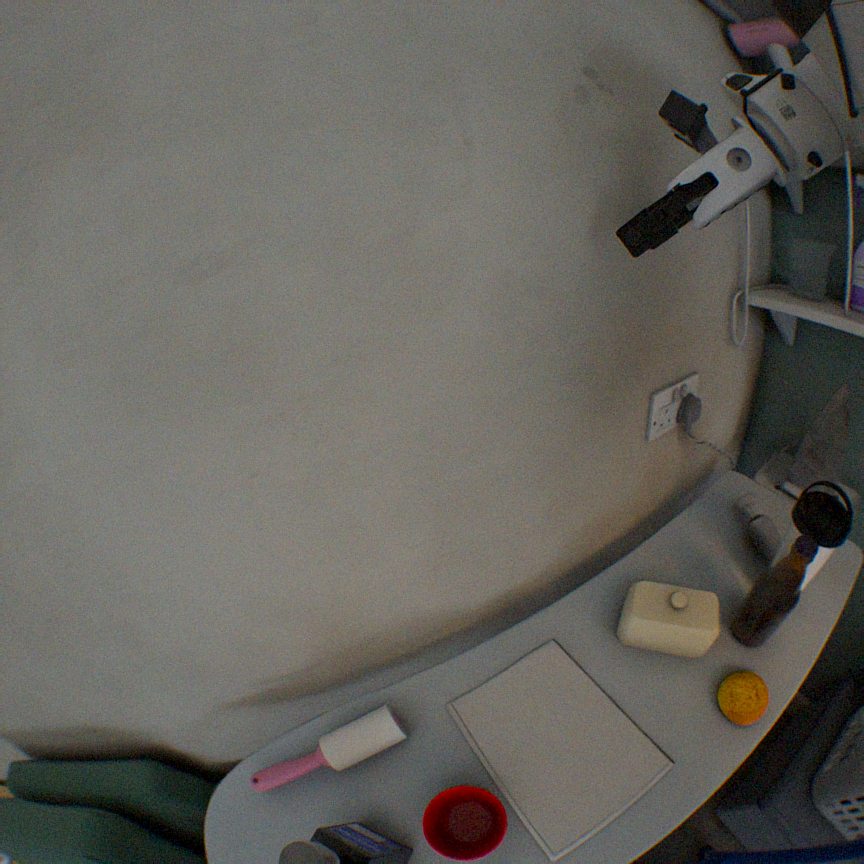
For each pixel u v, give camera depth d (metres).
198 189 0.194
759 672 0.284
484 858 0.205
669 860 0.394
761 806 0.296
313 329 0.277
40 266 0.156
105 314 0.199
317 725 0.377
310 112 0.199
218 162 0.191
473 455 0.393
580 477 0.488
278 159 0.208
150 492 0.268
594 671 0.382
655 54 0.251
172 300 0.221
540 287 0.340
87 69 0.098
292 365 0.282
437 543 0.429
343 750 0.310
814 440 0.443
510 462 0.420
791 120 0.110
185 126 0.166
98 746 0.358
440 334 0.321
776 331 0.579
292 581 0.370
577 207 0.316
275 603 0.373
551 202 0.304
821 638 0.268
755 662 0.298
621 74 0.256
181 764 0.463
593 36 0.225
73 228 0.159
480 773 0.299
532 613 0.609
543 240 0.319
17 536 0.210
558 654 0.415
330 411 0.311
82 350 0.199
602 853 0.178
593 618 0.453
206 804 0.396
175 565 0.305
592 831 0.203
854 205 0.281
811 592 0.332
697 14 0.223
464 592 0.494
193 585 0.322
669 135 0.313
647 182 0.333
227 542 0.320
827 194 0.325
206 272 0.224
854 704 0.325
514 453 0.416
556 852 0.193
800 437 0.587
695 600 0.366
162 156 0.170
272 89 0.178
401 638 0.488
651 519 0.659
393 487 0.370
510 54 0.219
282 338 0.269
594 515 0.548
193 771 0.489
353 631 0.443
